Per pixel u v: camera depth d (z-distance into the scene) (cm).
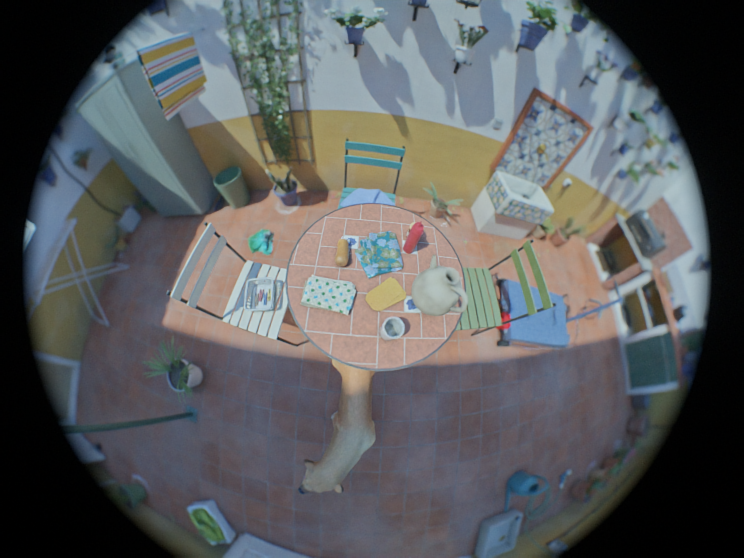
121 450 61.5
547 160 123.0
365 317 77.8
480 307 112.9
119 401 84.3
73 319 82.9
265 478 89.1
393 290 82.4
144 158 100.7
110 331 110.8
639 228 122.5
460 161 162.1
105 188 117.5
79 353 83.6
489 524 67.0
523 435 109.8
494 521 68.5
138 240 162.6
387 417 119.3
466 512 80.6
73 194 73.3
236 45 69.0
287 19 62.6
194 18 41.7
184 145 125.9
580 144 105.2
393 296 81.2
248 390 118.1
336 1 55.3
